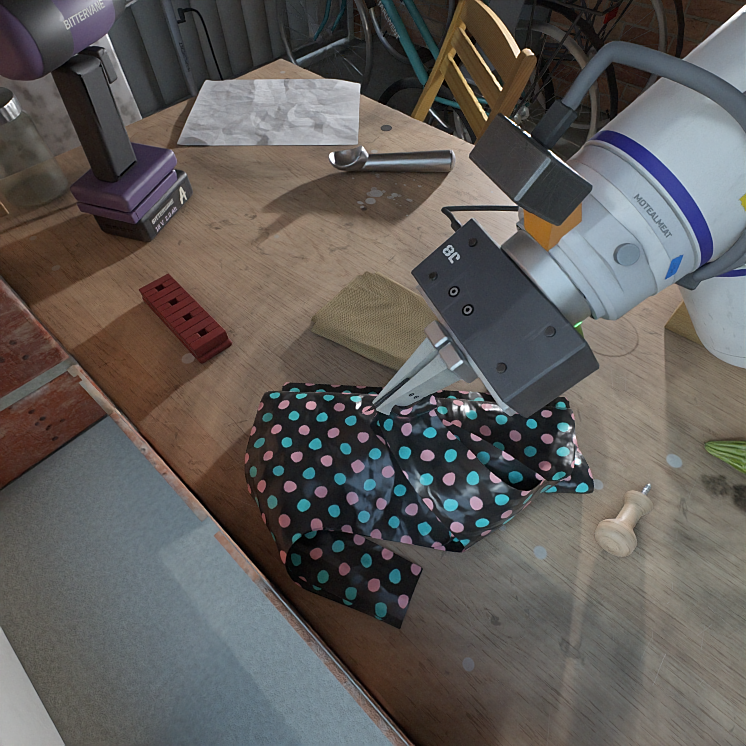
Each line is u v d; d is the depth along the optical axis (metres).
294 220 0.636
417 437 0.371
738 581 0.374
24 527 0.284
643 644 0.350
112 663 0.244
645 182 0.246
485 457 0.355
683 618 0.359
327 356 0.505
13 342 0.252
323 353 0.507
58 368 0.284
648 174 0.245
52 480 0.301
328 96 0.826
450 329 0.327
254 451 0.412
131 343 0.518
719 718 0.325
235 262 0.590
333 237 0.615
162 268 0.586
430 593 0.371
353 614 0.363
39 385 0.281
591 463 0.431
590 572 0.378
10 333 0.248
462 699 0.332
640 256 0.251
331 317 0.522
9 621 0.256
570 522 0.401
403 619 0.361
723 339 0.366
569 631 0.355
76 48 0.465
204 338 0.493
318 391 0.477
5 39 0.406
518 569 0.380
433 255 0.333
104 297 0.559
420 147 0.732
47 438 0.302
